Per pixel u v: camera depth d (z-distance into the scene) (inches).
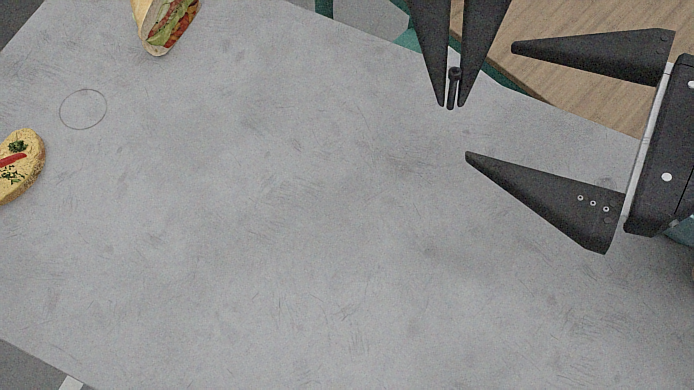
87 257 26.94
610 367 25.53
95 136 29.45
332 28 32.49
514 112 30.60
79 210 27.84
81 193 28.19
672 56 35.97
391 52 31.94
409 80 31.24
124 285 26.46
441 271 27.08
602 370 25.48
